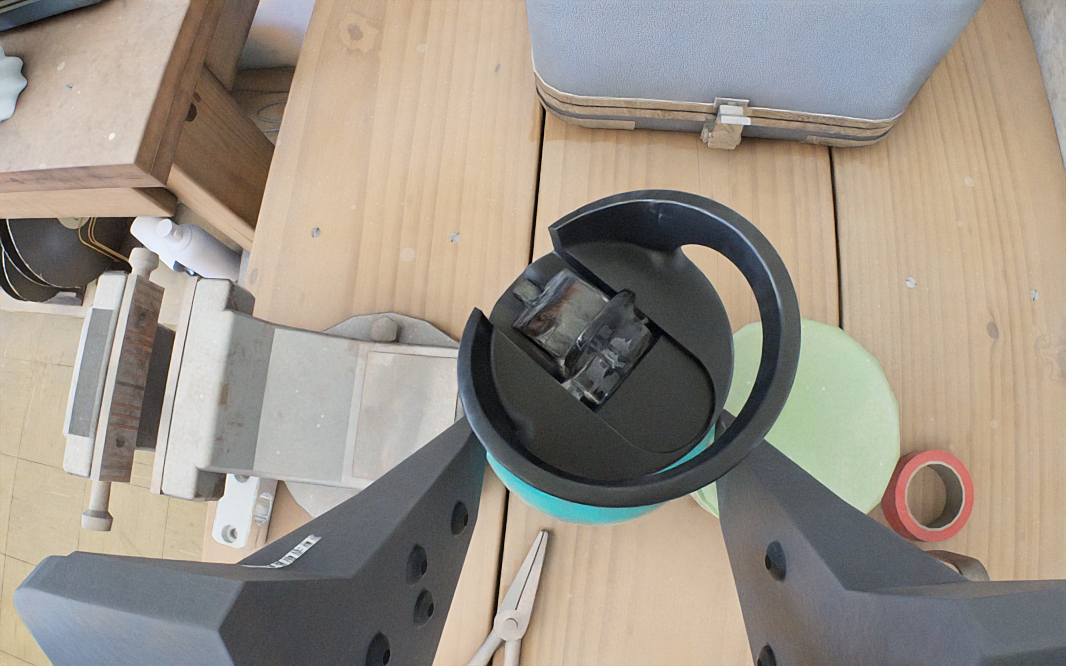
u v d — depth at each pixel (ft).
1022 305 1.128
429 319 1.288
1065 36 1.146
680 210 0.340
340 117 1.433
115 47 1.181
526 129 1.361
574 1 0.926
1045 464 1.049
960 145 1.226
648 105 1.176
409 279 1.314
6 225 2.769
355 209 1.369
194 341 0.884
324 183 1.396
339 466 0.964
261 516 1.223
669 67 1.056
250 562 0.250
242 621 0.172
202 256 3.031
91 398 0.887
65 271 3.120
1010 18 1.282
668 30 0.961
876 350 1.155
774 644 0.278
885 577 0.214
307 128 1.439
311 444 0.952
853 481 0.870
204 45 1.263
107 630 0.172
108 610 0.166
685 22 0.936
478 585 1.155
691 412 0.381
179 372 0.885
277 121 3.639
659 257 0.392
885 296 1.177
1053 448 1.053
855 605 0.202
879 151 1.248
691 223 0.343
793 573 0.259
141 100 1.129
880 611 0.185
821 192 1.244
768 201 1.254
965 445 1.086
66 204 1.536
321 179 1.400
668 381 0.387
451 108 1.399
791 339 0.283
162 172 1.189
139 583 0.175
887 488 1.068
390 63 1.452
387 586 0.271
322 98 1.454
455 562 0.356
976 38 1.281
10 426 4.179
